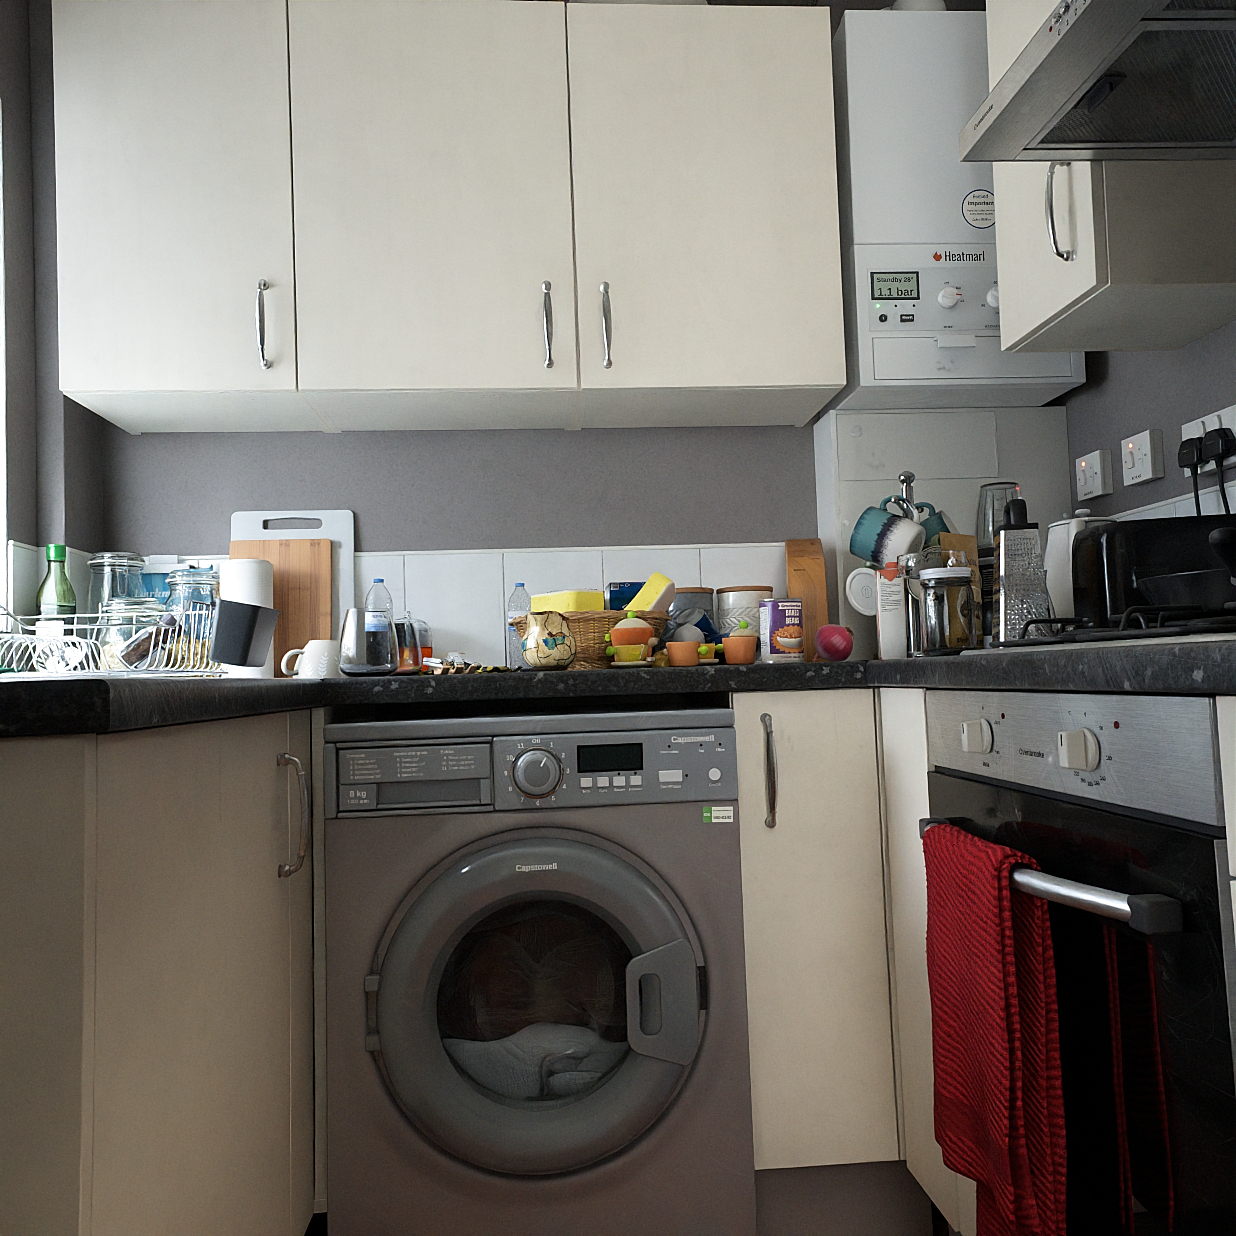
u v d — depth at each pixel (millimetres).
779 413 2109
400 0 1890
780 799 1595
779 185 1929
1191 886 848
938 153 1980
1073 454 2126
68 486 1949
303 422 2055
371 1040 1425
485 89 1893
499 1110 1420
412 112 1879
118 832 831
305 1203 1433
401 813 1456
